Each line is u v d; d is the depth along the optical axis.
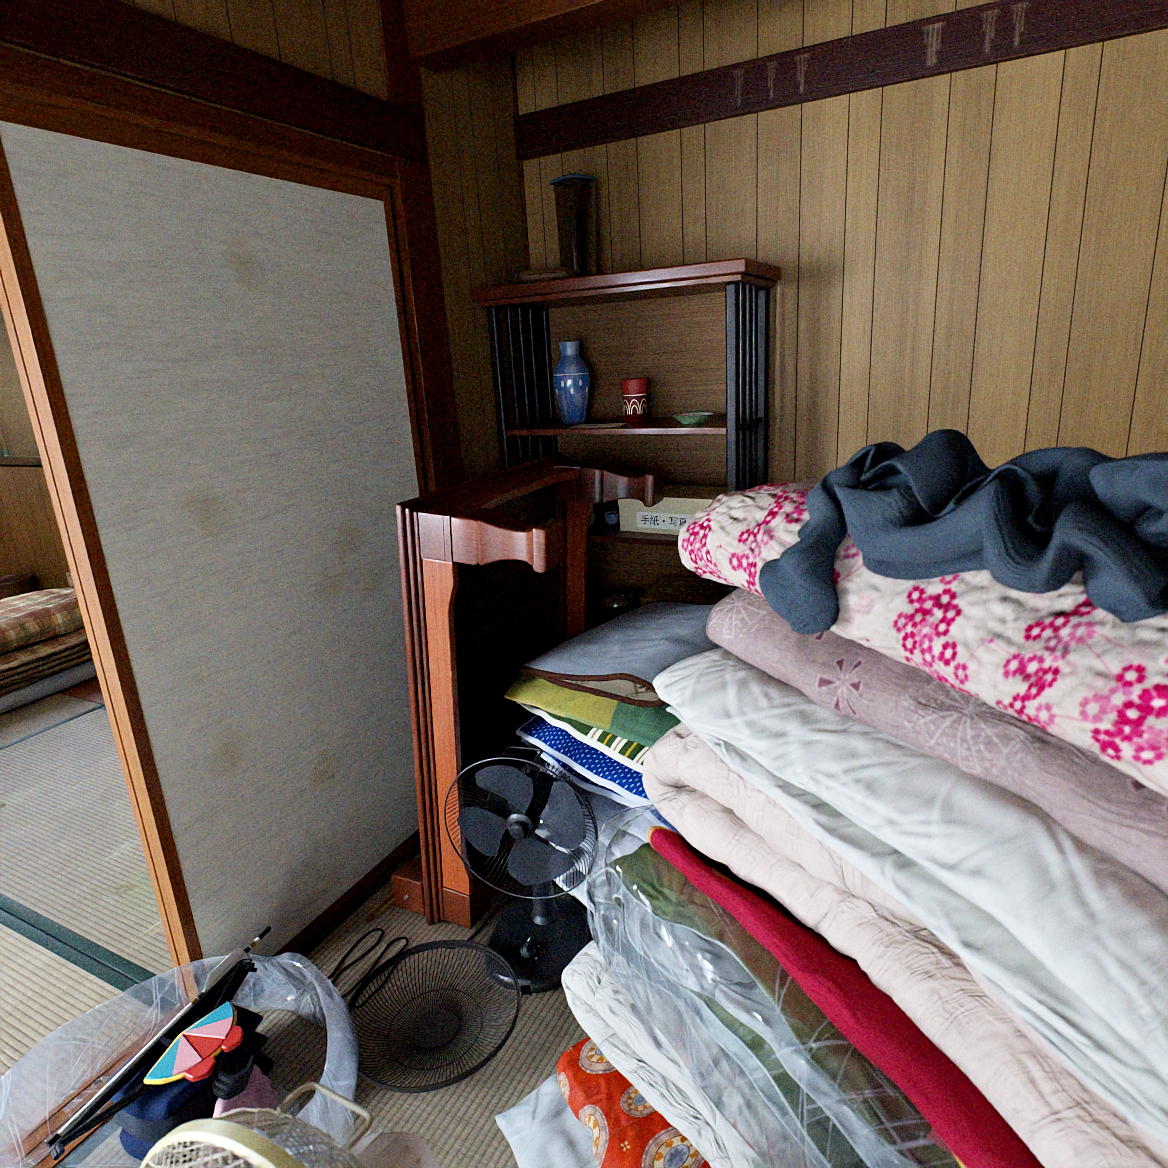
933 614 0.693
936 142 1.822
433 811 1.720
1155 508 0.579
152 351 1.365
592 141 2.182
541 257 2.382
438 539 1.498
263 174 1.539
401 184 1.863
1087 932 0.529
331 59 1.652
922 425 2.007
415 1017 1.566
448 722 1.629
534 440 2.527
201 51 1.364
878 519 0.723
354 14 1.700
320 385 1.716
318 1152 0.639
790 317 2.087
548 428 2.190
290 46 1.556
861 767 0.750
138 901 1.968
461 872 1.744
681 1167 1.032
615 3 1.623
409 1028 1.540
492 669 1.906
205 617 1.502
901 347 1.979
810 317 2.063
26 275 1.176
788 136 1.966
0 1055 1.537
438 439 2.067
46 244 1.199
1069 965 0.519
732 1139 0.929
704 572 1.026
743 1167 0.899
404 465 1.988
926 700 0.747
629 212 2.214
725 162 2.055
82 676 3.404
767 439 2.184
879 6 1.801
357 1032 1.539
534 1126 1.197
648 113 2.089
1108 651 0.577
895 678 0.781
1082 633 0.601
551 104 2.233
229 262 1.488
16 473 4.197
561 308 2.372
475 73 2.099
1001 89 1.738
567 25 1.717
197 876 1.531
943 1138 0.658
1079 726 0.569
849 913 0.839
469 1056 1.470
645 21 2.050
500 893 1.914
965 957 0.586
